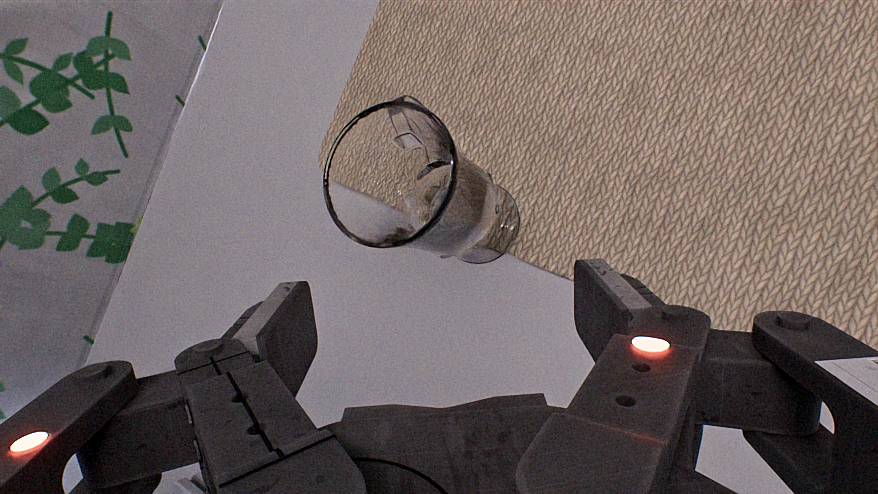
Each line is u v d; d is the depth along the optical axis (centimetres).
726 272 31.5
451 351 38.2
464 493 5.8
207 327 47.9
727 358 9.0
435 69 41.7
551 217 36.2
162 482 47.4
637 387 6.6
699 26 34.1
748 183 31.7
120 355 51.9
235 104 50.5
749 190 31.6
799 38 31.7
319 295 43.5
